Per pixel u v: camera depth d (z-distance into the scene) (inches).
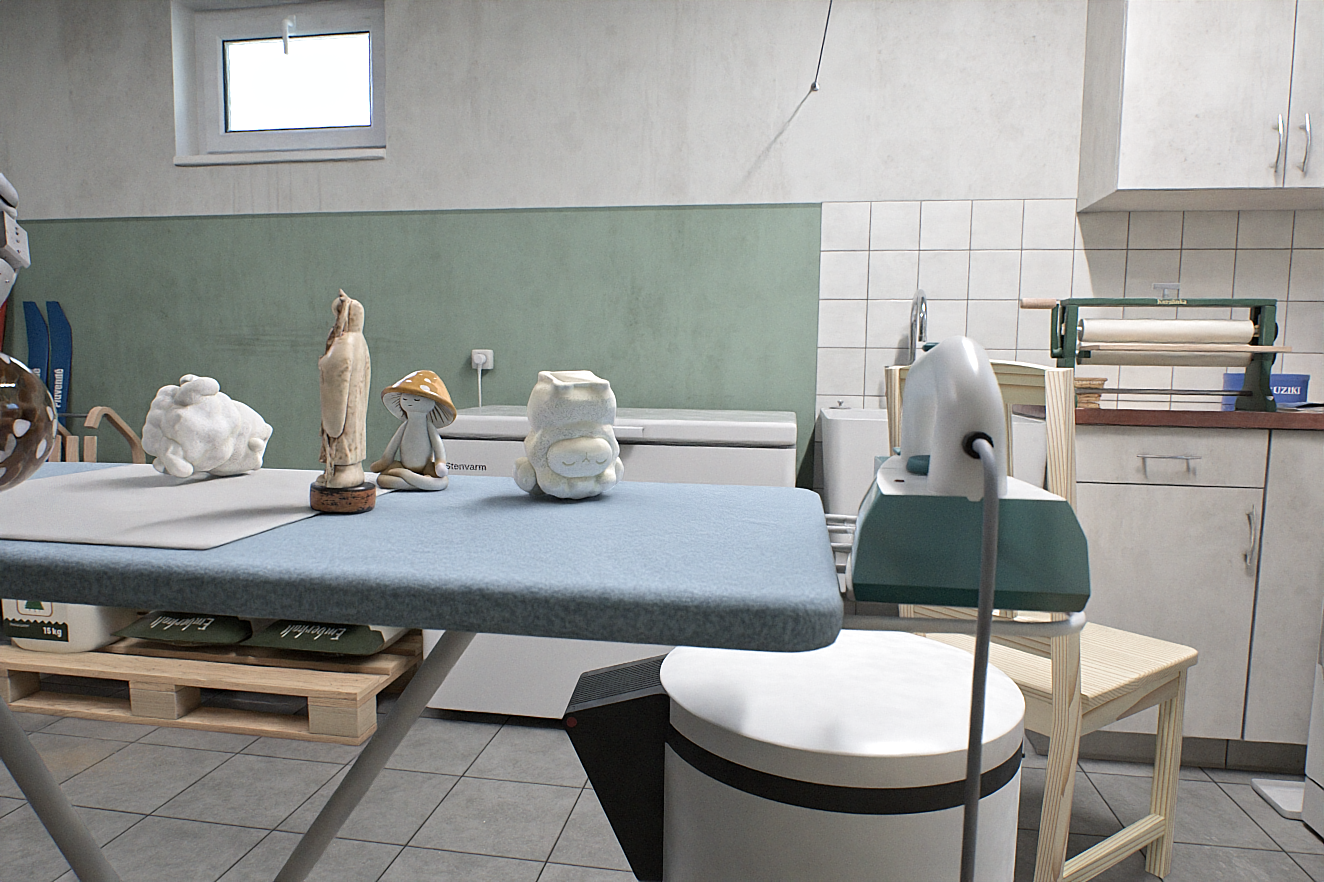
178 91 115.93
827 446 84.51
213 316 117.39
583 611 16.08
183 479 29.27
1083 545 15.98
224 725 87.09
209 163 114.58
